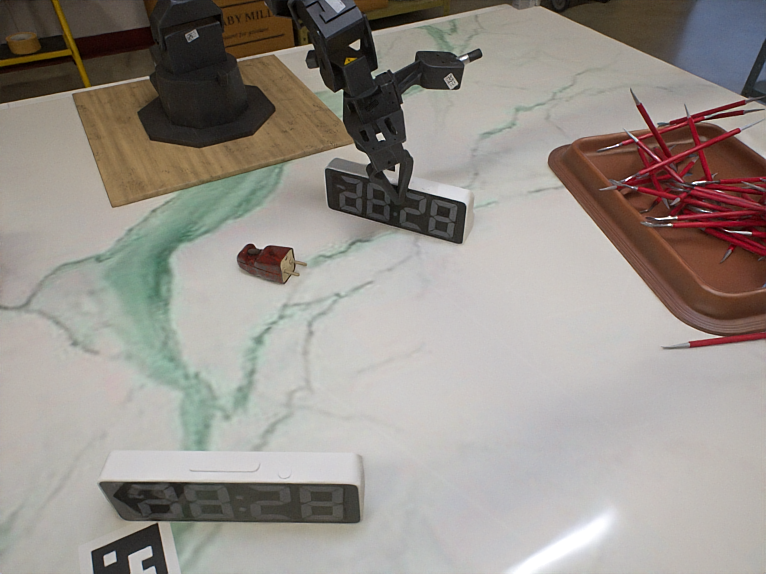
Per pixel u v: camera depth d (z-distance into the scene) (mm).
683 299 647
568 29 1261
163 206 798
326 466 436
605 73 1098
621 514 480
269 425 543
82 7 2922
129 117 963
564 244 733
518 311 648
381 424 543
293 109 982
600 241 737
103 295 671
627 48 1182
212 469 434
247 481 429
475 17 1320
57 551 462
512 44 1205
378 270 700
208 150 886
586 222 766
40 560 457
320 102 1001
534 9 1353
